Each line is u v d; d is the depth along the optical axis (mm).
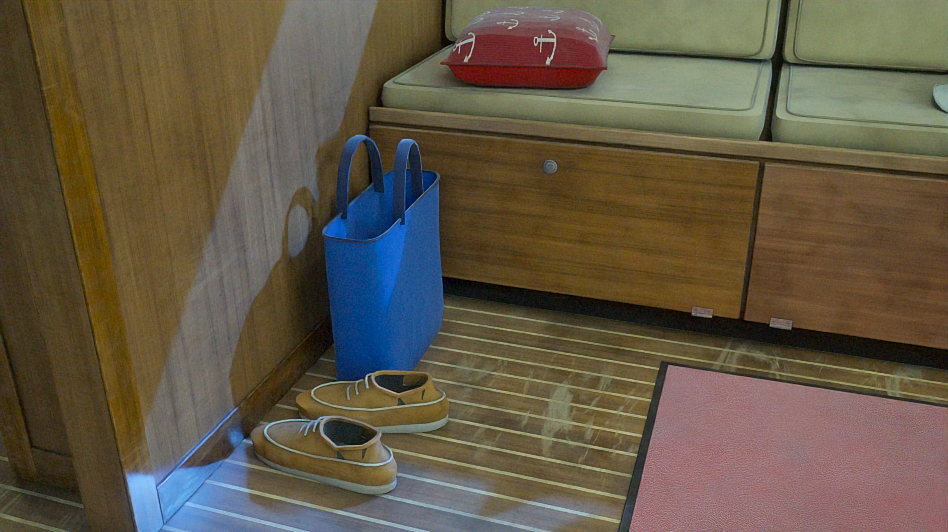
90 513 1322
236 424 1527
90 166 1118
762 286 1731
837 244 1652
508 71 1770
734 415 1601
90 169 1119
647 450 1517
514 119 1776
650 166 1706
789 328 1742
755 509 1379
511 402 1652
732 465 1475
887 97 1738
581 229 1804
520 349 1820
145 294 1260
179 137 1287
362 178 1887
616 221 1773
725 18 1969
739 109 1664
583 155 1740
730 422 1582
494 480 1454
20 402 1396
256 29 1437
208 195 1372
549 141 1763
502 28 1768
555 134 1753
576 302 1939
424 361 1782
